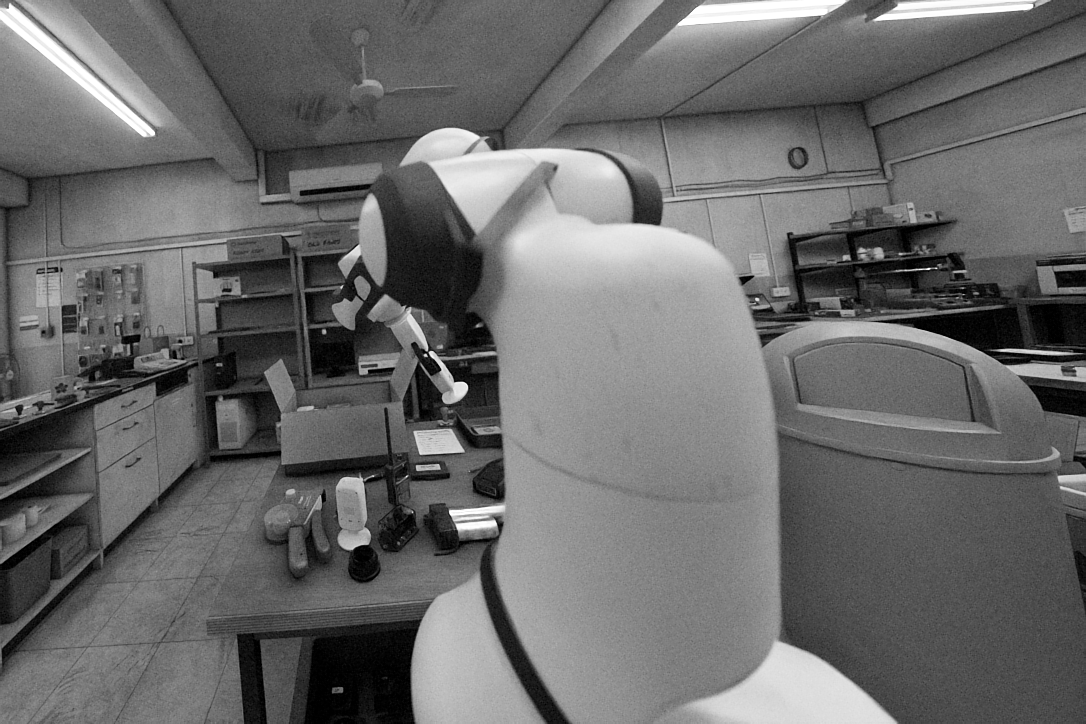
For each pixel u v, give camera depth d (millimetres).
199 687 1016
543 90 2522
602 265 126
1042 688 642
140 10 1393
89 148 2848
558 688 142
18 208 3258
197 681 1034
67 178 3270
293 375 2877
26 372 3149
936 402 760
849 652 825
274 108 2571
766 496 112
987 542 677
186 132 2771
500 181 184
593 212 188
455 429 1200
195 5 1645
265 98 2438
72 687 1042
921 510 728
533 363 146
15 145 2676
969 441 691
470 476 871
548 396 139
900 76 2796
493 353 2571
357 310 523
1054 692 637
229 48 1941
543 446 143
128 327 3162
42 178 3274
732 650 114
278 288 3164
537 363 144
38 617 1291
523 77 2452
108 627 1252
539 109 2600
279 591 559
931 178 2884
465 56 2187
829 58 2478
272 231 3200
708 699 150
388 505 779
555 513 142
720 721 144
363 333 3124
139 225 3226
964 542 692
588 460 127
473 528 627
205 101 2039
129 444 1842
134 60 1615
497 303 173
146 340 2797
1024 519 660
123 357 2367
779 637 985
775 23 2080
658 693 121
